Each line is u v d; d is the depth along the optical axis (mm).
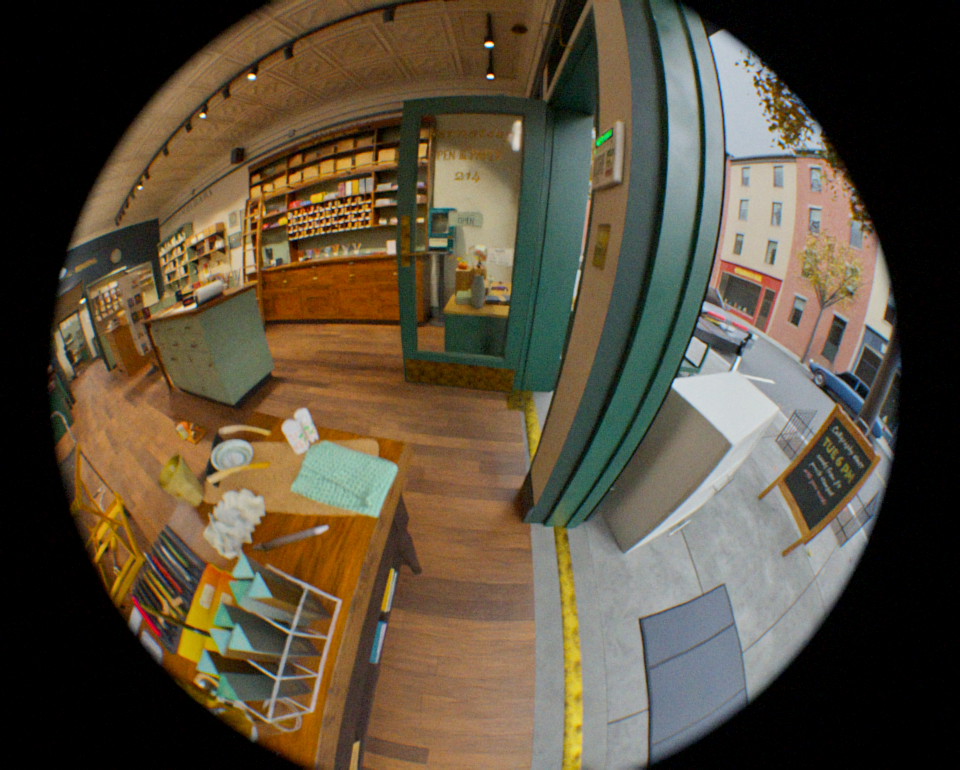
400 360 2279
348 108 1734
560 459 773
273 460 367
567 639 552
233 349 1346
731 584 513
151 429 961
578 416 672
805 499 474
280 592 125
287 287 2739
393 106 1790
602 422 654
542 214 1290
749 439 530
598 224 524
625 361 555
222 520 232
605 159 384
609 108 323
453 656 512
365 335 2746
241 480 309
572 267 1449
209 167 1686
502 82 1550
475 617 657
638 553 837
